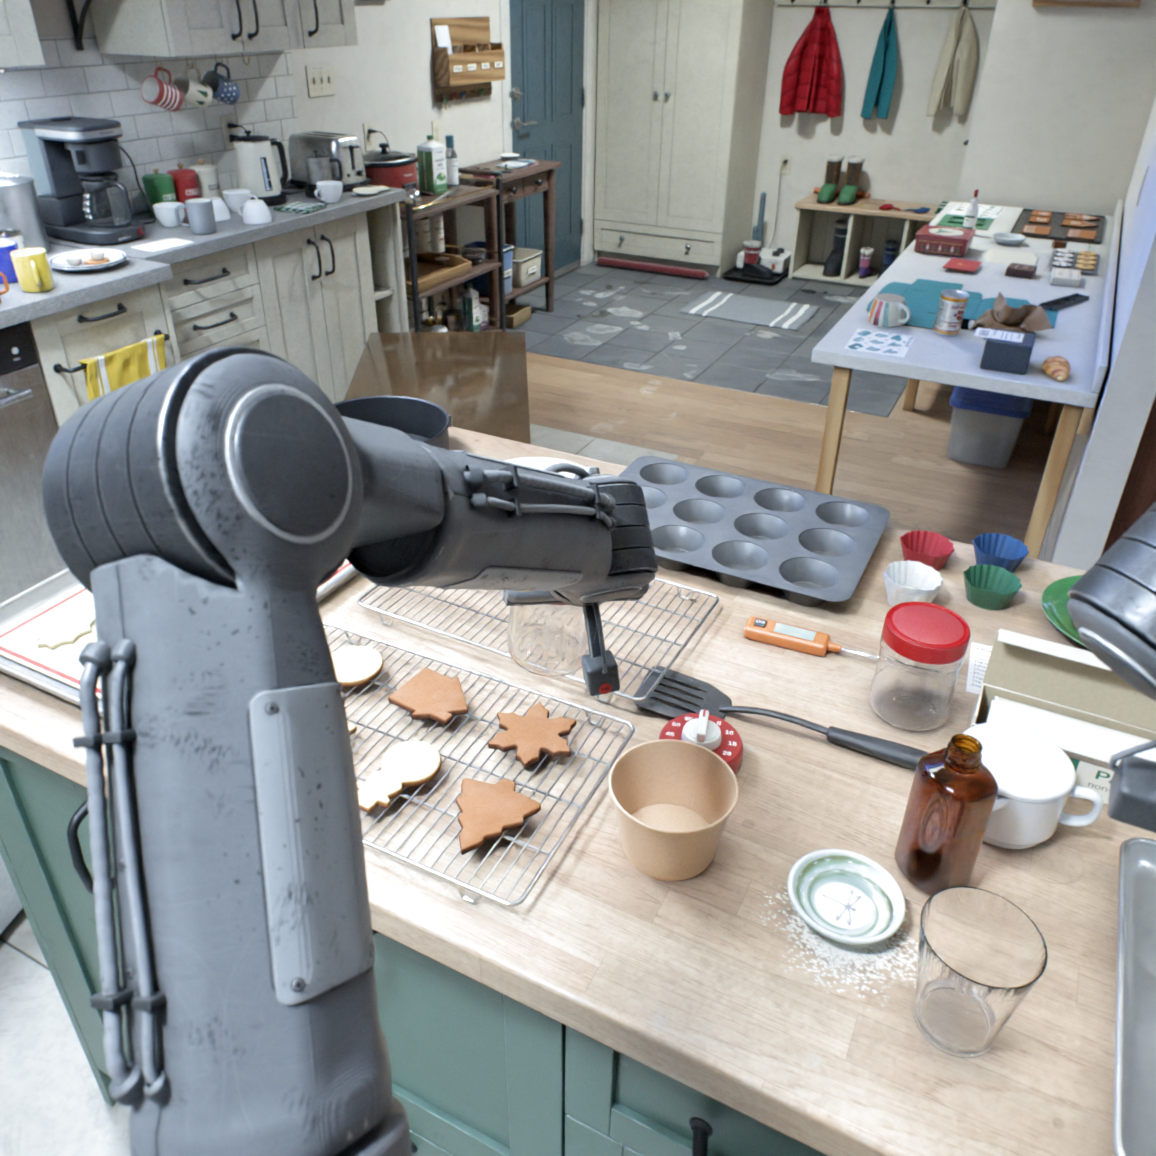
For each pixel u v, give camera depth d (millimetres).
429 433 1650
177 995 307
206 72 3374
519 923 798
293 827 322
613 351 4863
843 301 5699
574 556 548
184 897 309
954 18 5367
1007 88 4154
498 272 4558
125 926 322
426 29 4379
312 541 347
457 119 4751
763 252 6265
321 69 3855
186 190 3271
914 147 5803
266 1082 307
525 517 497
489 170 4437
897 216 5641
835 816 906
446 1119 1010
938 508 3409
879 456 3788
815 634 1133
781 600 1227
